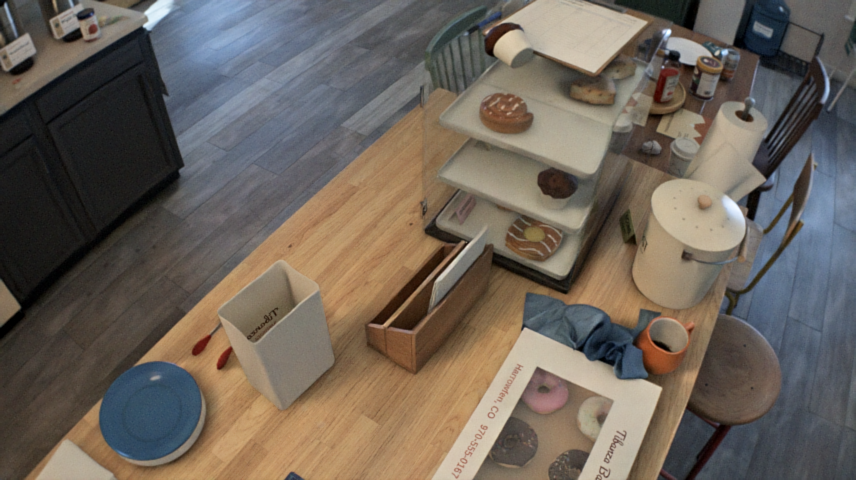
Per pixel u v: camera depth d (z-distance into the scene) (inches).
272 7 161.69
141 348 82.91
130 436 35.24
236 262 94.89
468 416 38.27
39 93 72.52
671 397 38.86
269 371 34.38
